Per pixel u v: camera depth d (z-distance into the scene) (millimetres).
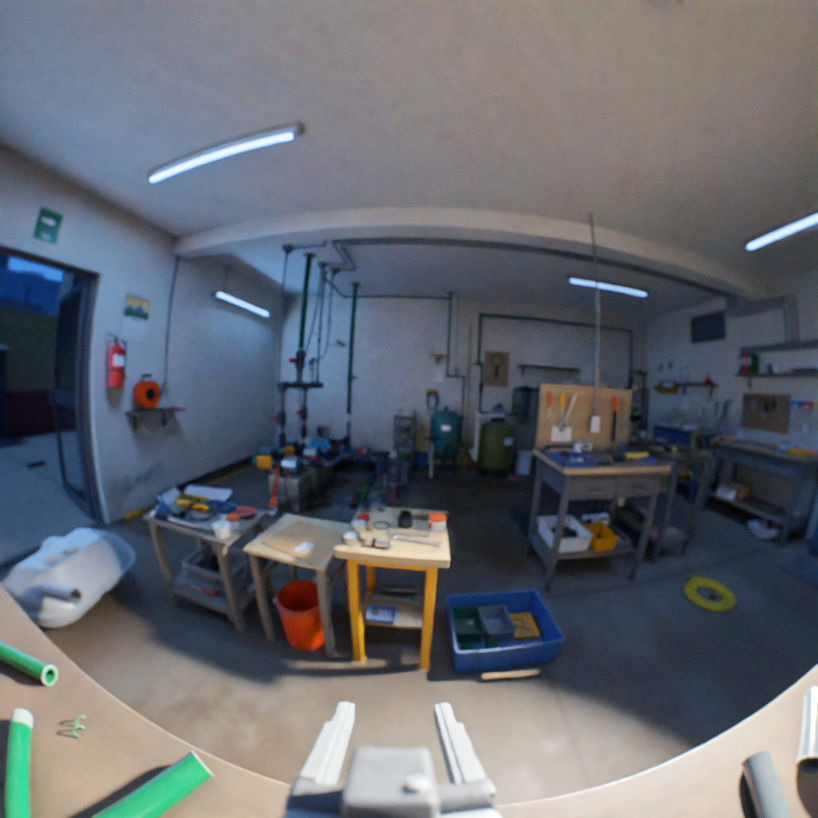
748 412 2200
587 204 1678
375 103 1021
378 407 4524
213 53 566
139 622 852
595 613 1256
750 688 456
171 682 635
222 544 994
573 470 1440
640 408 4325
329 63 761
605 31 476
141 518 1783
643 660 854
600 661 921
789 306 1566
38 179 656
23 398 2733
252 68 705
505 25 565
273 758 489
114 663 579
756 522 1641
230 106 886
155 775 80
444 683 910
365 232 2131
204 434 2886
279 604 1071
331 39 640
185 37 441
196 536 1000
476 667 959
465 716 744
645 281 2752
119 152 892
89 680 133
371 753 67
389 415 4523
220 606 1037
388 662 1017
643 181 1272
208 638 934
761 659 552
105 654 592
